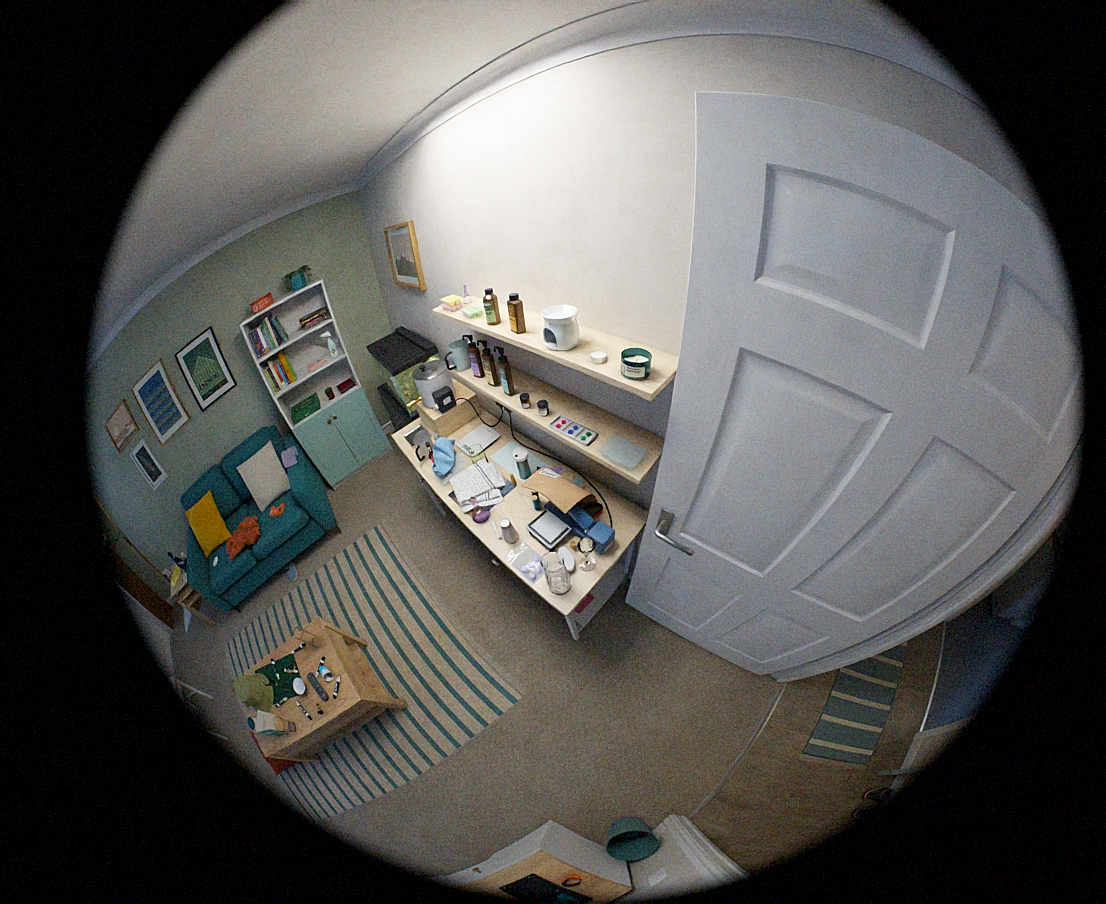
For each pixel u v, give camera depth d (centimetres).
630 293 74.6
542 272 90.1
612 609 147.7
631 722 94.5
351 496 204.5
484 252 102.9
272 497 138.3
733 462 60.9
